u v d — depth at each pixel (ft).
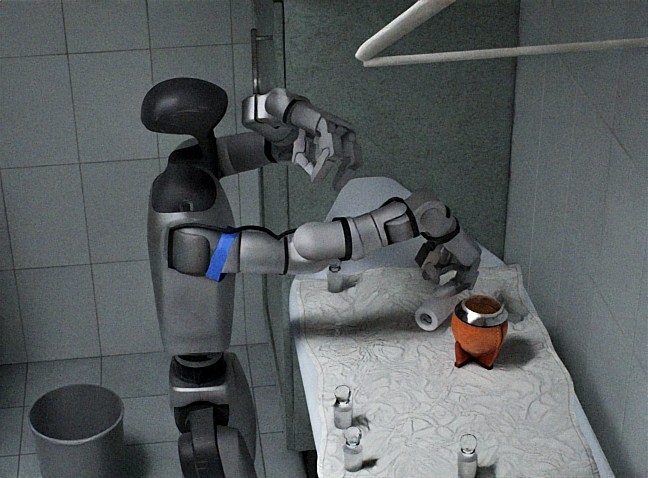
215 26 11.151
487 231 10.093
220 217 7.448
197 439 7.905
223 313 7.647
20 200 11.728
